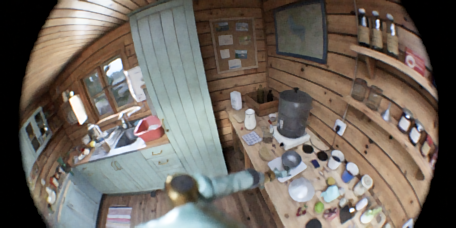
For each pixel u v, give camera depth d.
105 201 1.258
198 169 1.364
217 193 0.281
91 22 0.368
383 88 0.315
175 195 0.221
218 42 1.234
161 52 0.700
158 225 0.141
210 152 1.270
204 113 1.029
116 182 1.176
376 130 0.410
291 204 0.578
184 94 0.903
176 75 0.814
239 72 1.491
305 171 0.732
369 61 0.299
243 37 1.259
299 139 0.898
